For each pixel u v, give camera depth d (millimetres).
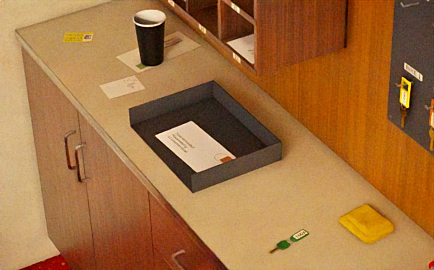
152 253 2930
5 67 3416
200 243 2579
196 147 2849
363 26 2528
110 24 3374
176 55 3218
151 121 2949
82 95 3064
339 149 2797
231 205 2667
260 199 2683
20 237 3775
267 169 2777
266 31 2468
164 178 2757
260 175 2758
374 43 2511
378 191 2696
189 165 2787
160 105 2956
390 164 2611
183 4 2768
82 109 3027
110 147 2957
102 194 3144
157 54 3152
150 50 3137
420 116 2413
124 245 3116
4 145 3557
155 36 3111
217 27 2673
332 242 2550
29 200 3718
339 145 2791
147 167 2795
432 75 2328
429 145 2417
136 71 3153
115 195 3046
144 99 3041
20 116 3534
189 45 3260
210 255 2548
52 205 3652
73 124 3178
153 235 2878
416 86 2392
